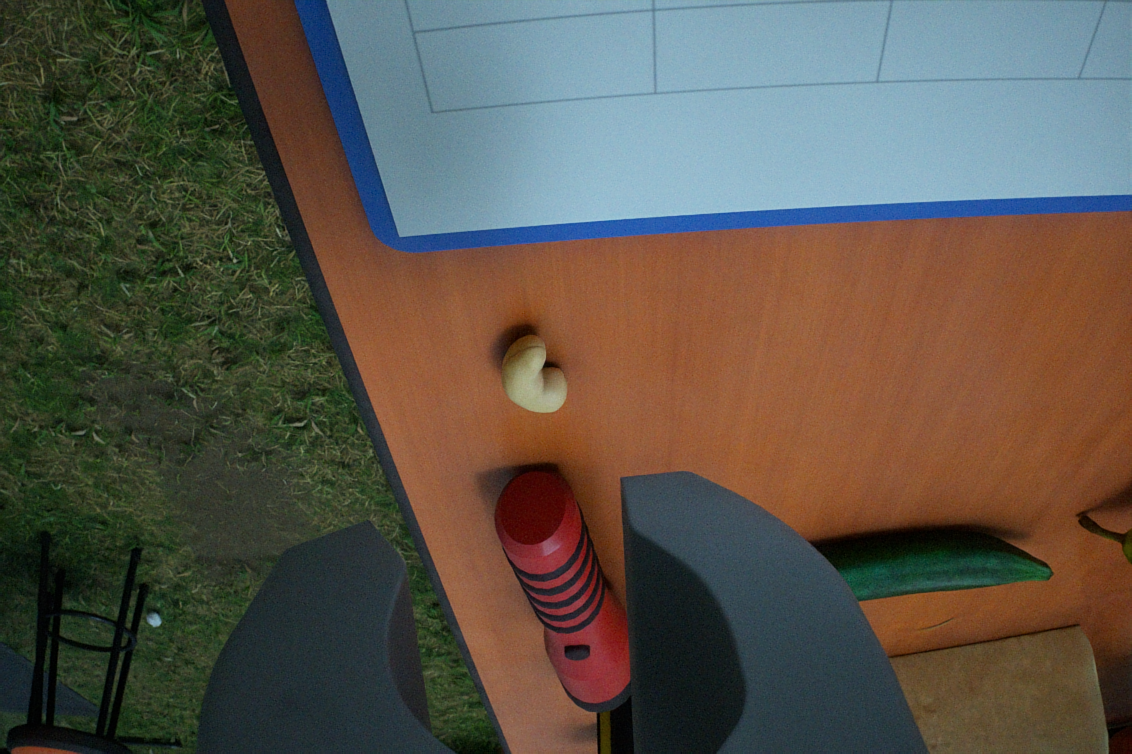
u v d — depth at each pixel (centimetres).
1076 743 48.0
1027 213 23.4
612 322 27.5
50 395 182.3
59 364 173.8
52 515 225.8
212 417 189.8
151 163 134.1
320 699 11.1
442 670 314.8
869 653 10.9
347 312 26.9
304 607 13.4
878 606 46.2
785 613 11.7
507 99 20.4
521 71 19.8
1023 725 49.2
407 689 13.5
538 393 28.4
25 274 152.4
